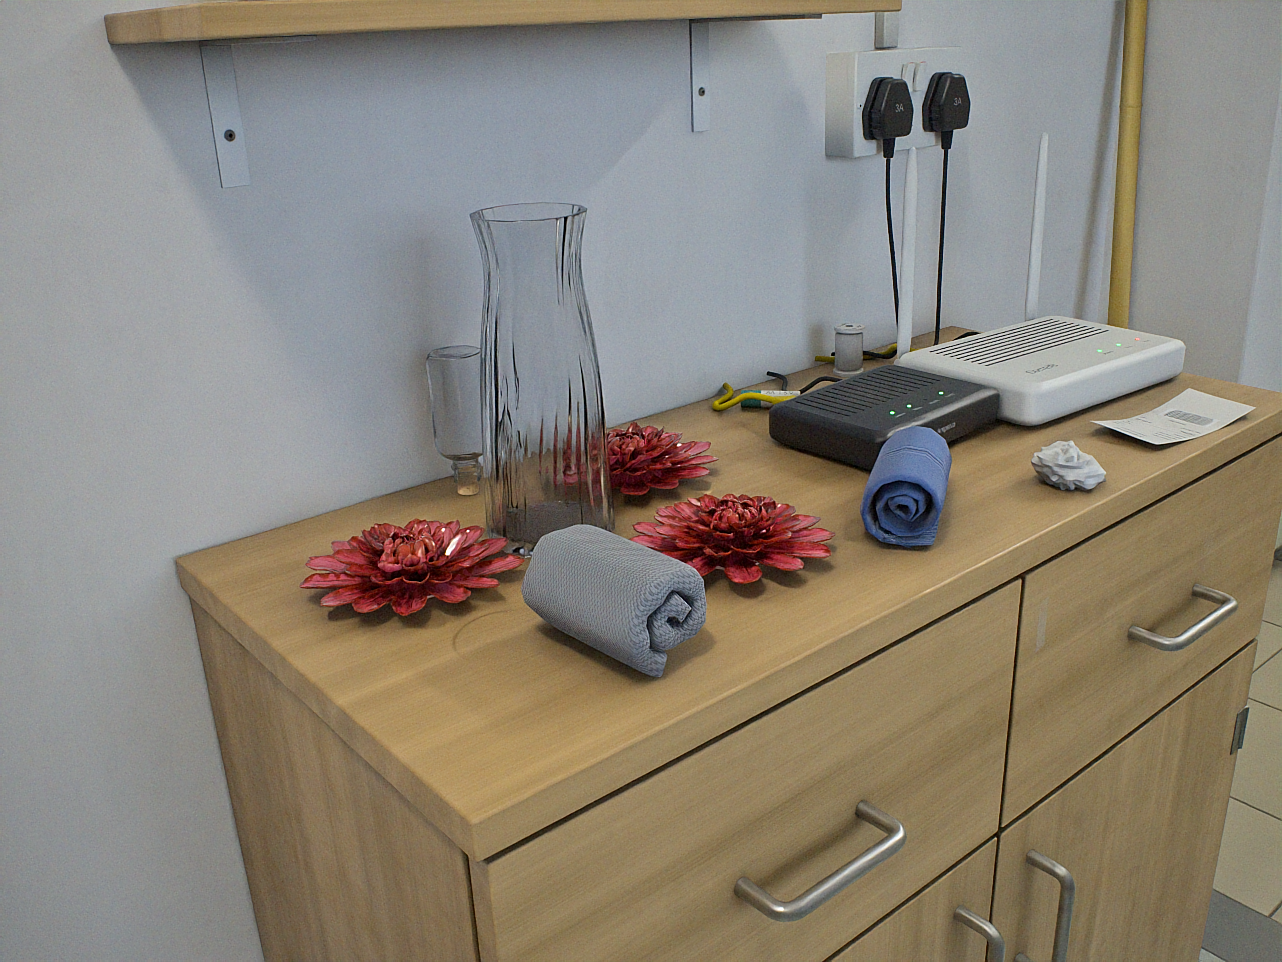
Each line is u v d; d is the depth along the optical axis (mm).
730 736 574
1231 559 932
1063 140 1256
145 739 757
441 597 643
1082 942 941
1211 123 1235
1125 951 1012
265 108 702
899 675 658
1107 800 897
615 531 745
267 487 768
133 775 758
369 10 575
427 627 635
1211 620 846
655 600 557
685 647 605
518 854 501
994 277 1238
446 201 798
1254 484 923
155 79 658
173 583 743
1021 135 1204
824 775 636
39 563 686
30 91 619
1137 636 835
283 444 767
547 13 639
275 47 697
